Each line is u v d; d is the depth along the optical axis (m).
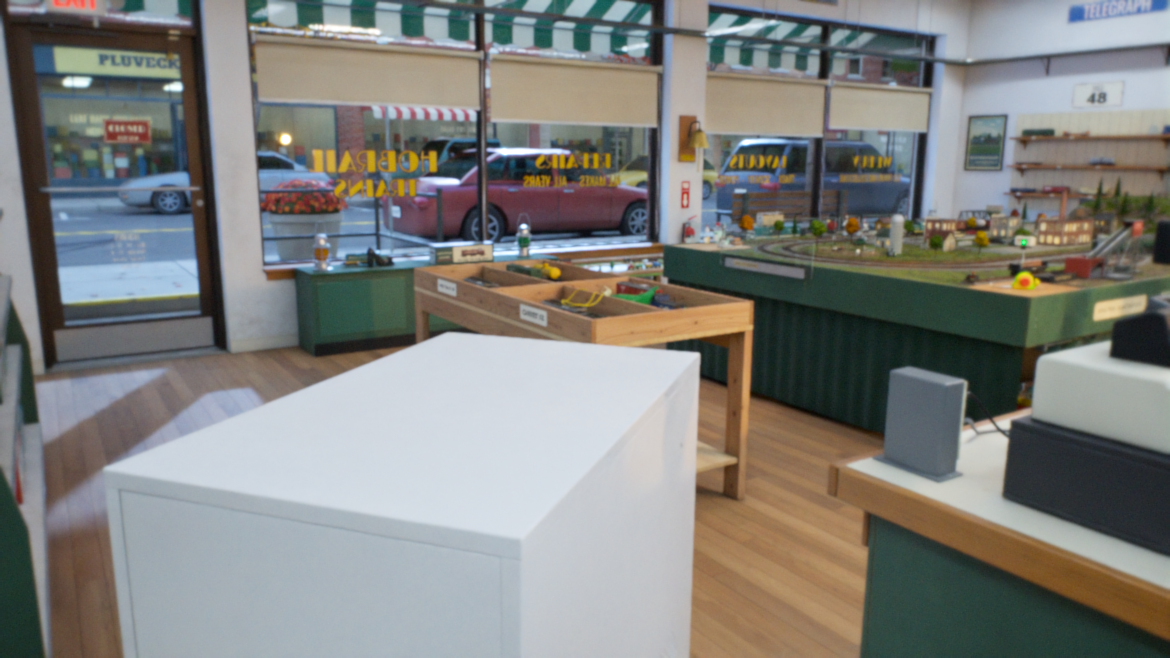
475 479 1.104
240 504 1.064
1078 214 5.458
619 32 8.827
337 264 6.115
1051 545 0.950
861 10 8.666
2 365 3.049
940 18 9.368
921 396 1.151
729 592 2.658
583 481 1.127
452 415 1.377
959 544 1.036
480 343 1.912
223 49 5.499
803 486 3.524
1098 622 0.931
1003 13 9.313
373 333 5.937
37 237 5.266
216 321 5.926
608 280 3.810
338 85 6.041
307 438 1.260
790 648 2.356
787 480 3.589
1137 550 0.940
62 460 3.768
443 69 6.449
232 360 5.628
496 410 1.406
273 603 1.076
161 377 5.184
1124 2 8.284
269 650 1.094
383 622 1.022
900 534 1.143
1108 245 4.159
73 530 3.065
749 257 4.711
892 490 1.113
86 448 3.921
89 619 2.478
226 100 5.560
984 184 9.702
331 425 1.322
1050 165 8.883
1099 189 6.951
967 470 1.179
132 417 4.389
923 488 1.113
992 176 9.611
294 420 1.345
